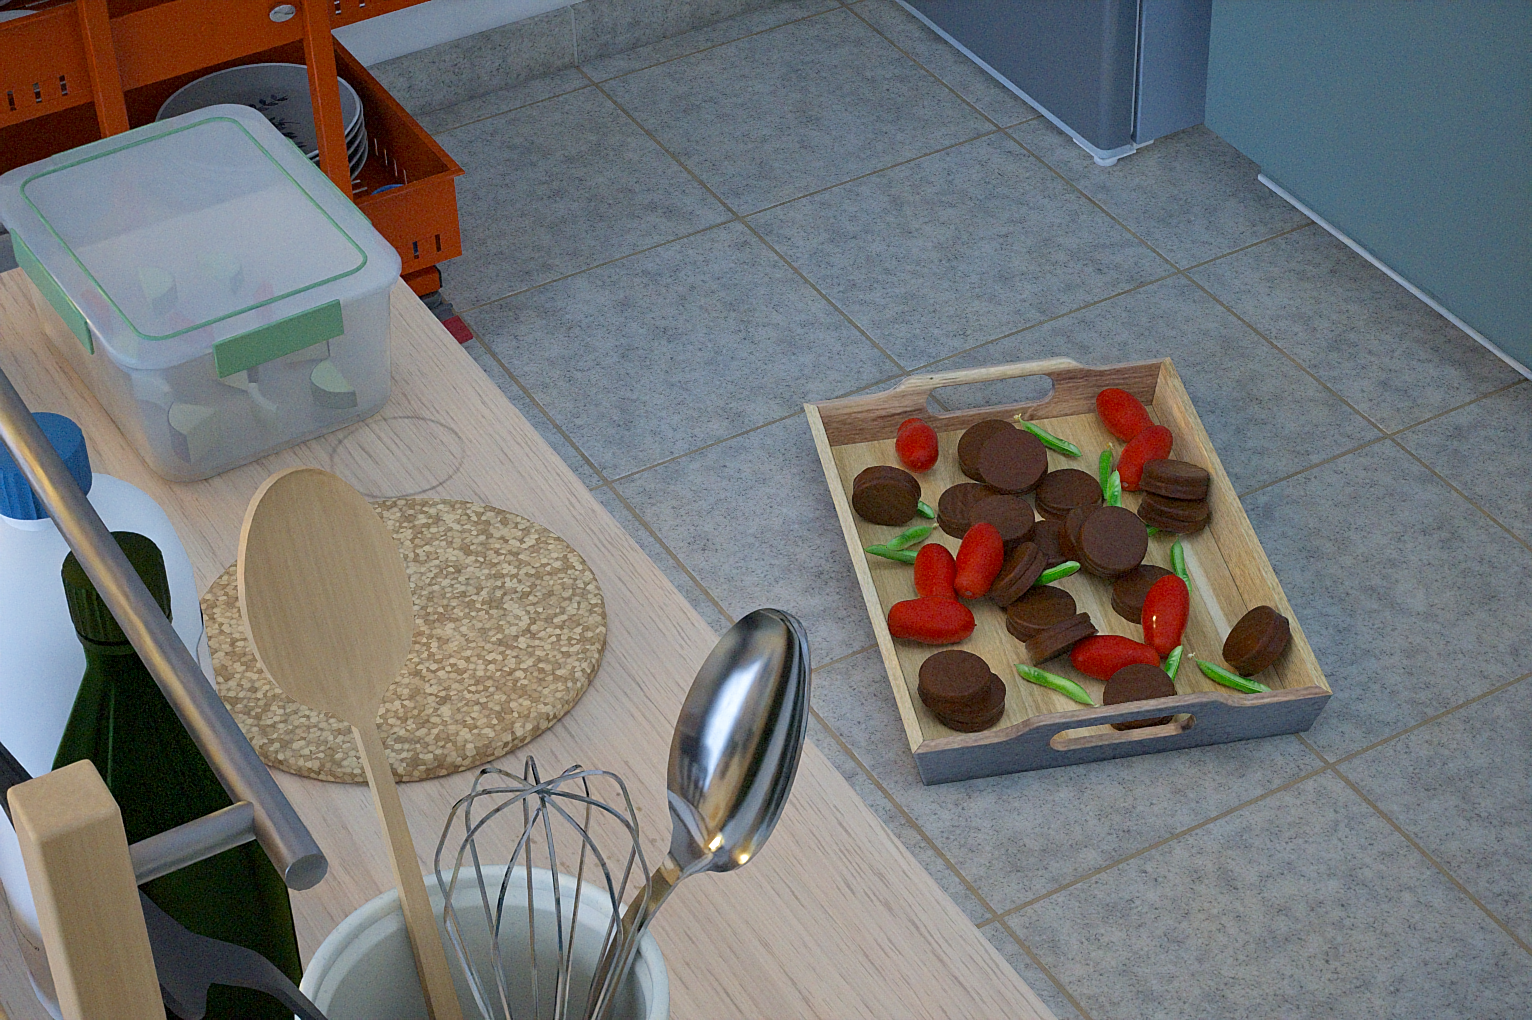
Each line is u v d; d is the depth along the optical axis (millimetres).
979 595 2689
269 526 930
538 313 3124
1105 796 2541
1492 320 2906
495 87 3472
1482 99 2808
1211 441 2920
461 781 1237
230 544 1363
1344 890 2447
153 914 866
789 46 3539
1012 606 2687
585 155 3363
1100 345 3050
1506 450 2896
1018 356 3040
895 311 3108
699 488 2886
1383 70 2925
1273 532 2809
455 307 3137
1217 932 2415
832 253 3195
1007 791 2549
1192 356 3031
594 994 968
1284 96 3085
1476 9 2772
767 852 1200
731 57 3523
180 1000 821
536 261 3200
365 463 1407
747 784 942
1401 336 3048
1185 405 2877
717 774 952
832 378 3020
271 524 930
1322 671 2656
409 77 3405
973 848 2498
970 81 3465
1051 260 3173
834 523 2839
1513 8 2726
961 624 2661
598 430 2963
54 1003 1126
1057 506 2798
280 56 3167
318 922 1177
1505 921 2415
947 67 3491
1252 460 2895
